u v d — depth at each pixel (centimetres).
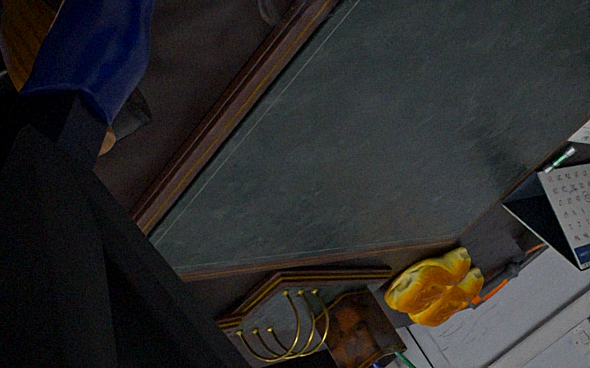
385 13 54.8
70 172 8.9
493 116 81.8
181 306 8.0
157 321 7.7
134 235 8.8
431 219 98.8
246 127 57.0
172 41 47.5
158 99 51.3
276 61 52.7
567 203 113.6
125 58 10.6
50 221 6.9
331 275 96.4
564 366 251.3
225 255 73.2
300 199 72.3
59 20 11.0
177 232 64.3
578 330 244.6
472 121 79.8
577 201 115.9
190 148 56.6
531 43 72.3
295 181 68.6
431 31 60.4
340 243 87.7
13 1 25.8
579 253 110.1
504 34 67.7
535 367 256.8
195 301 8.6
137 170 56.7
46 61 10.5
